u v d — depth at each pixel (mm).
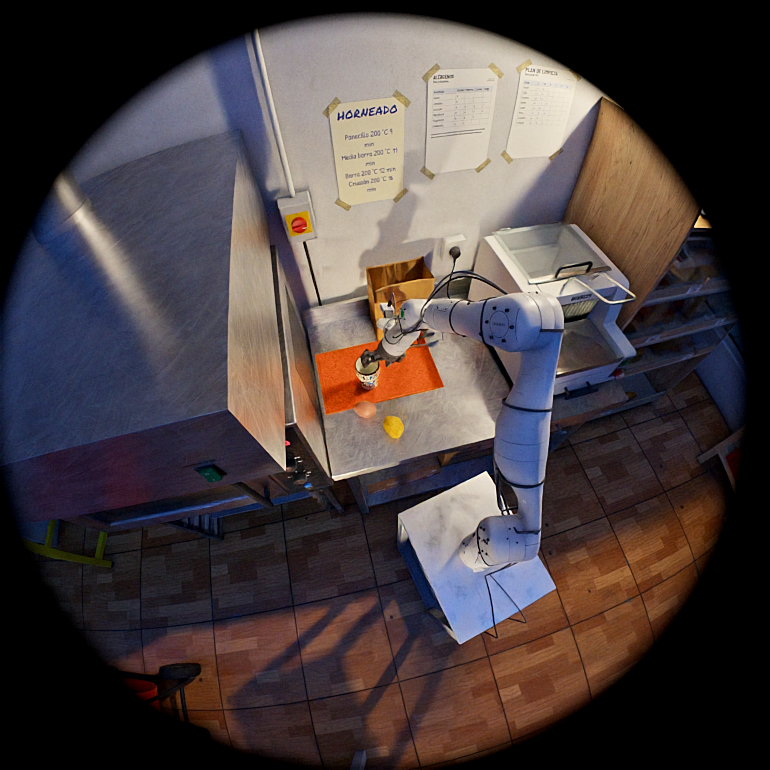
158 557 1783
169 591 1686
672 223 785
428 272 1147
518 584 827
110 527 1031
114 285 464
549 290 957
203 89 677
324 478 1046
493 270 1102
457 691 1383
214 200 566
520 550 588
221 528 1721
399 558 1719
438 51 710
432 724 1315
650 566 1563
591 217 1093
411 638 1522
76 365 387
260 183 918
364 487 1726
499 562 601
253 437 399
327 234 1112
